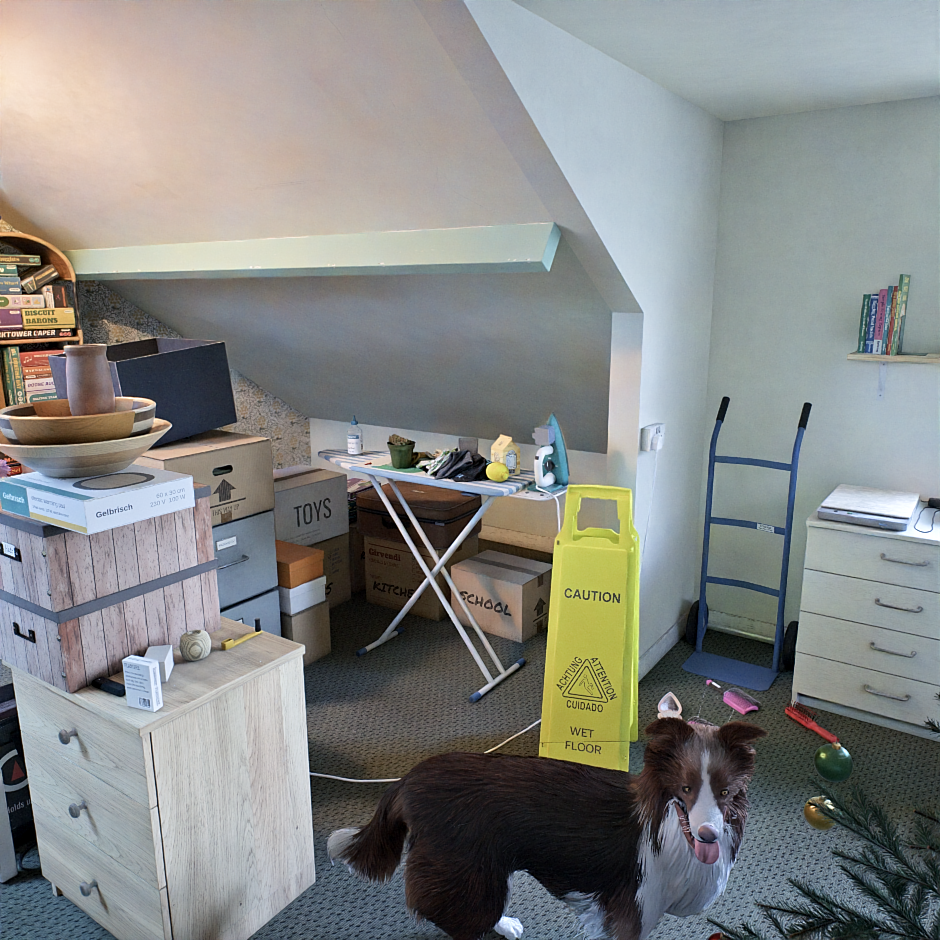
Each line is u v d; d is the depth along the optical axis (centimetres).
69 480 166.4
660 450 302.3
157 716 158.6
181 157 268.5
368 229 275.9
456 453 288.0
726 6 187.4
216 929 179.6
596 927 159.2
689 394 322.1
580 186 222.4
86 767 173.4
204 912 176.0
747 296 323.1
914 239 286.0
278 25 193.1
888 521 260.8
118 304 431.2
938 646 258.1
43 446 156.0
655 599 319.1
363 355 401.6
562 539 234.3
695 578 359.7
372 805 237.0
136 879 169.9
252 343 439.2
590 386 348.5
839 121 292.4
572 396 366.5
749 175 313.8
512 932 187.0
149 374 272.2
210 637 194.7
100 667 172.7
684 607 352.7
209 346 290.4
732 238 322.1
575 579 232.9
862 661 272.8
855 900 199.6
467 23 174.2
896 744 267.9
